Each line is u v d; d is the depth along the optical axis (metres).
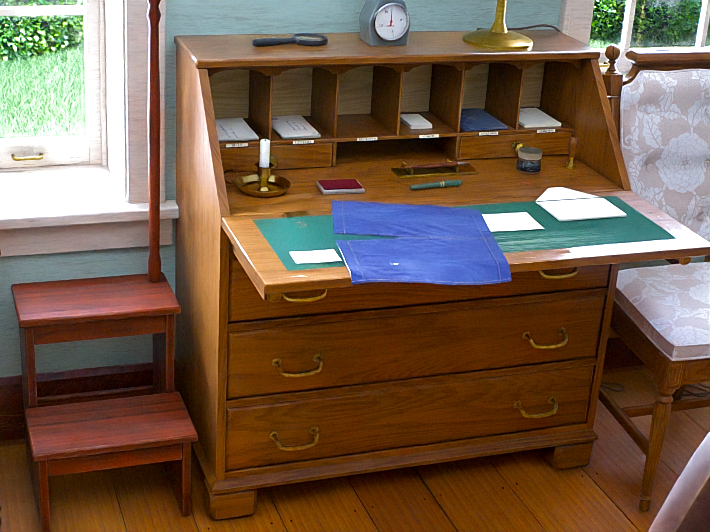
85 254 2.985
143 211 2.926
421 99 3.077
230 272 2.594
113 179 3.105
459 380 2.904
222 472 2.786
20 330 2.870
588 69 2.950
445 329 2.832
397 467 2.932
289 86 2.947
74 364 3.092
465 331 2.853
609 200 2.771
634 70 3.052
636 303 2.971
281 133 2.826
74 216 2.873
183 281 2.965
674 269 3.145
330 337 2.737
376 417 2.867
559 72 3.085
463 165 2.915
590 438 3.100
